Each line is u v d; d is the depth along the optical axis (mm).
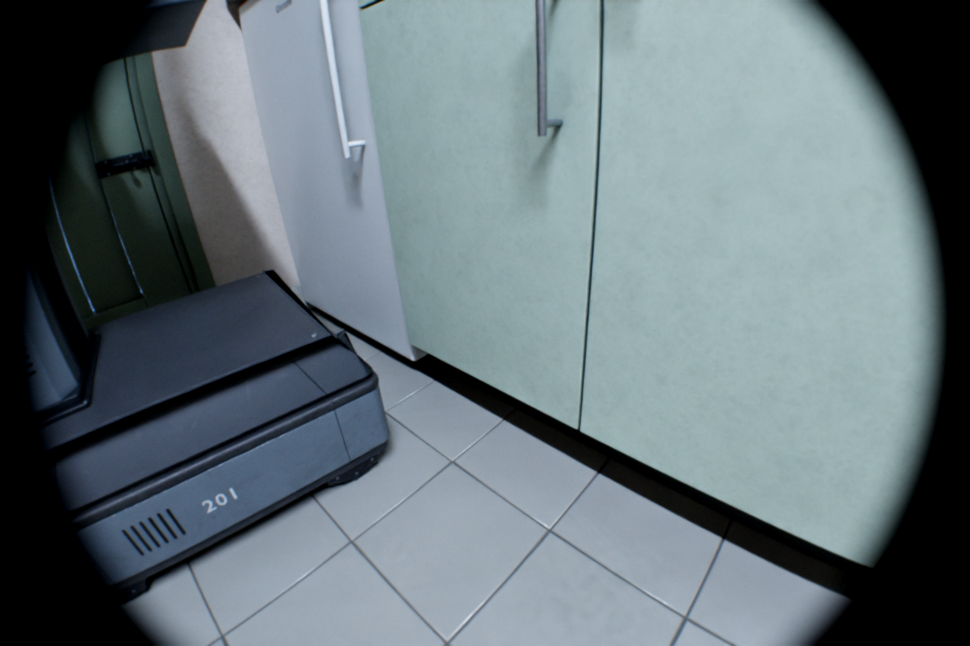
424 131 572
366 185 750
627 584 483
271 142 973
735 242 353
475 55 463
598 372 523
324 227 938
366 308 947
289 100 833
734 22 283
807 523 394
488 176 524
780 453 392
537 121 405
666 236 396
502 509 599
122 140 799
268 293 735
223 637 434
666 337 438
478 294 628
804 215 306
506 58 437
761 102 295
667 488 609
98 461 402
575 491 619
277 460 537
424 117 561
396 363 969
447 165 567
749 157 318
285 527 582
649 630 430
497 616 461
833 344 324
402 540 560
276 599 482
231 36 893
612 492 612
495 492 629
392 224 717
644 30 332
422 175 611
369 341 1071
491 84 465
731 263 362
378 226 775
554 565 515
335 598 486
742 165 325
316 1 643
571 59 389
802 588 440
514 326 600
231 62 915
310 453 569
